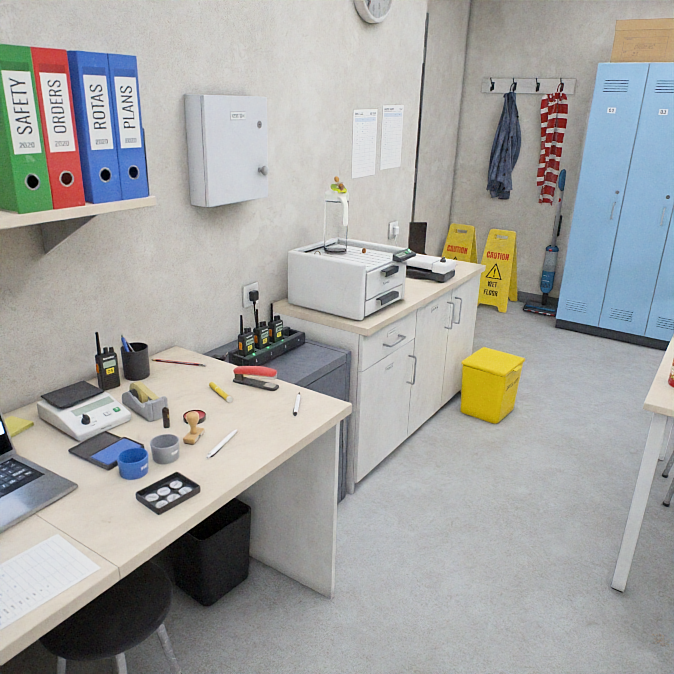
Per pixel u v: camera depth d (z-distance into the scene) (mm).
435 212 4959
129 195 1460
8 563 1114
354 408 2401
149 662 1768
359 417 2403
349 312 2322
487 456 2851
